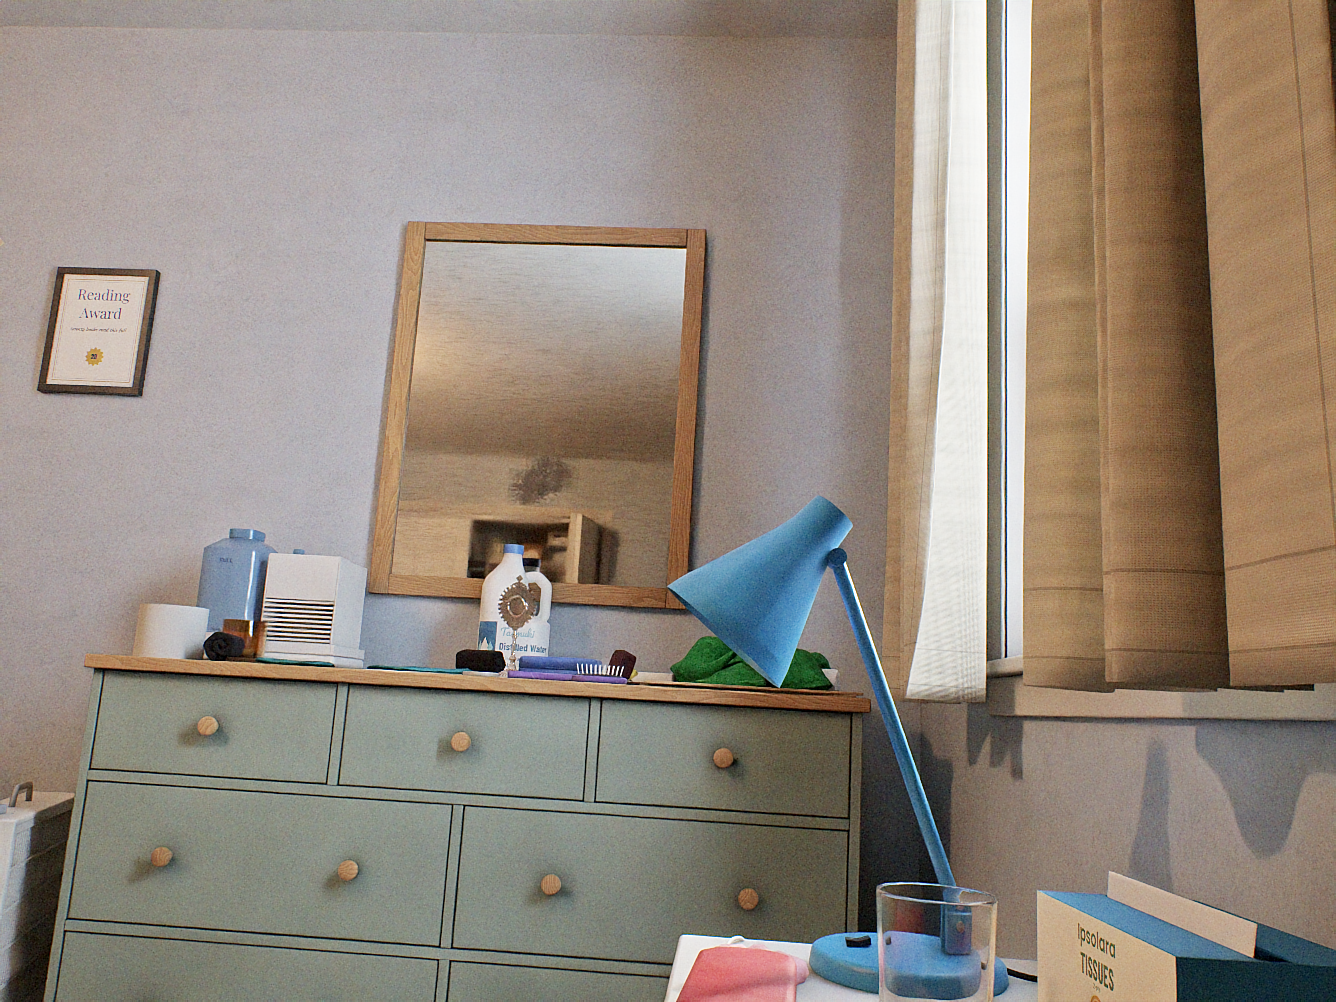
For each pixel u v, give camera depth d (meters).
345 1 2.633
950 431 1.590
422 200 2.649
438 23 2.697
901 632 1.627
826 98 2.633
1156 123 0.730
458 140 2.673
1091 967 0.712
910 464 1.558
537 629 2.259
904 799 2.318
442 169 2.661
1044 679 0.784
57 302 2.637
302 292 2.624
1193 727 0.961
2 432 2.604
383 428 2.546
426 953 1.864
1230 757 0.887
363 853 1.904
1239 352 0.645
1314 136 0.606
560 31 2.701
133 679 1.988
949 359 1.609
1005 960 0.969
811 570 0.932
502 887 1.879
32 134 2.751
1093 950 0.710
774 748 1.894
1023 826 1.497
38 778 2.443
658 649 2.410
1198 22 0.703
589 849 1.881
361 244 2.638
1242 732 0.868
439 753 1.928
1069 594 0.785
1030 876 1.452
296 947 1.880
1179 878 0.976
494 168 2.653
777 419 2.491
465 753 1.925
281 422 2.565
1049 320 0.833
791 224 2.578
